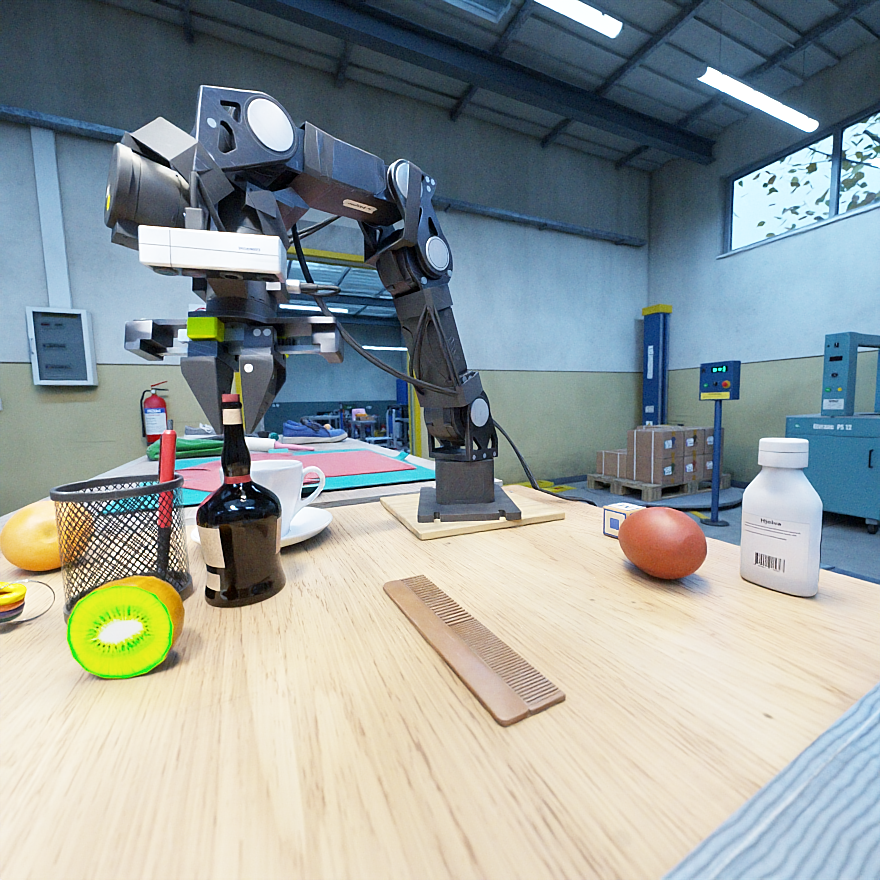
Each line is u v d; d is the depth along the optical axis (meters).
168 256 0.278
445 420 0.534
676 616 0.288
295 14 2.814
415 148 4.057
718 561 0.383
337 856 0.139
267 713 0.205
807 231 3.952
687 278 5.044
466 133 4.274
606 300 5.245
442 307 0.491
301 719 0.201
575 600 0.315
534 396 4.874
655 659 0.240
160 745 0.187
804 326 4.018
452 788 0.163
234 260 0.286
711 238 4.759
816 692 0.210
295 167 0.361
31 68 2.864
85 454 3.138
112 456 3.209
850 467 3.037
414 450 4.358
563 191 4.844
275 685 0.226
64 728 0.199
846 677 0.221
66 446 3.087
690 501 3.794
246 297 0.329
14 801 0.162
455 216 4.287
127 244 0.307
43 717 0.207
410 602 0.310
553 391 4.989
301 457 1.195
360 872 0.134
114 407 3.193
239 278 0.301
